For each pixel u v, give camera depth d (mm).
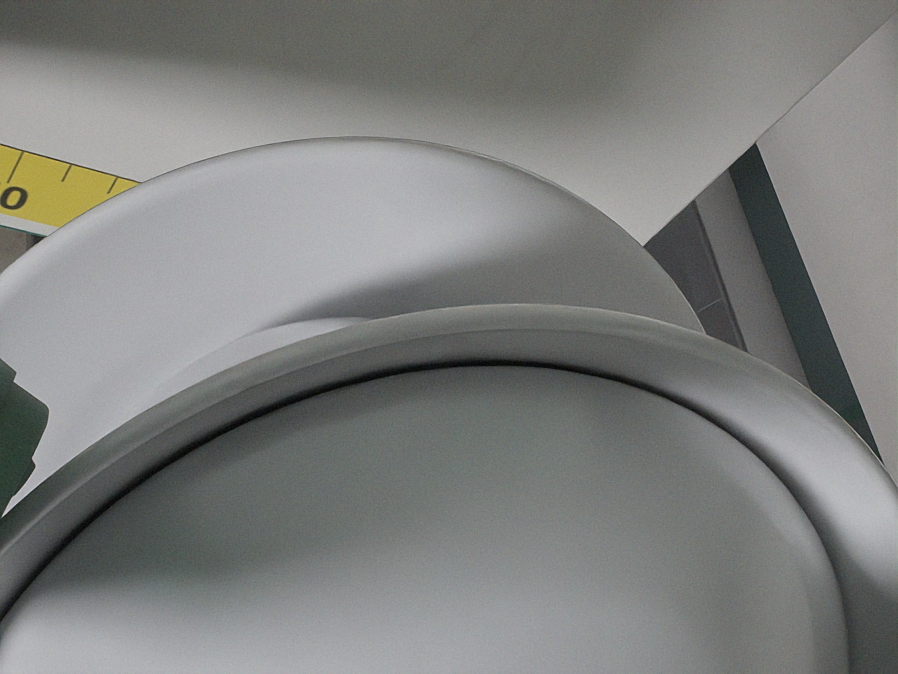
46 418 81
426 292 144
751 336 576
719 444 106
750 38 263
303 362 87
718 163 295
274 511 92
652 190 299
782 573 109
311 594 91
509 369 99
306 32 243
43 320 127
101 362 135
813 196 619
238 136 263
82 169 264
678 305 145
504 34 251
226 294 137
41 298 125
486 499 95
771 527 108
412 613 92
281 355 87
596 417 100
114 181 268
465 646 93
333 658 91
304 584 92
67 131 255
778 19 260
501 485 95
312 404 95
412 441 94
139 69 244
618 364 100
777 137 647
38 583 93
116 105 251
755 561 106
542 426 98
